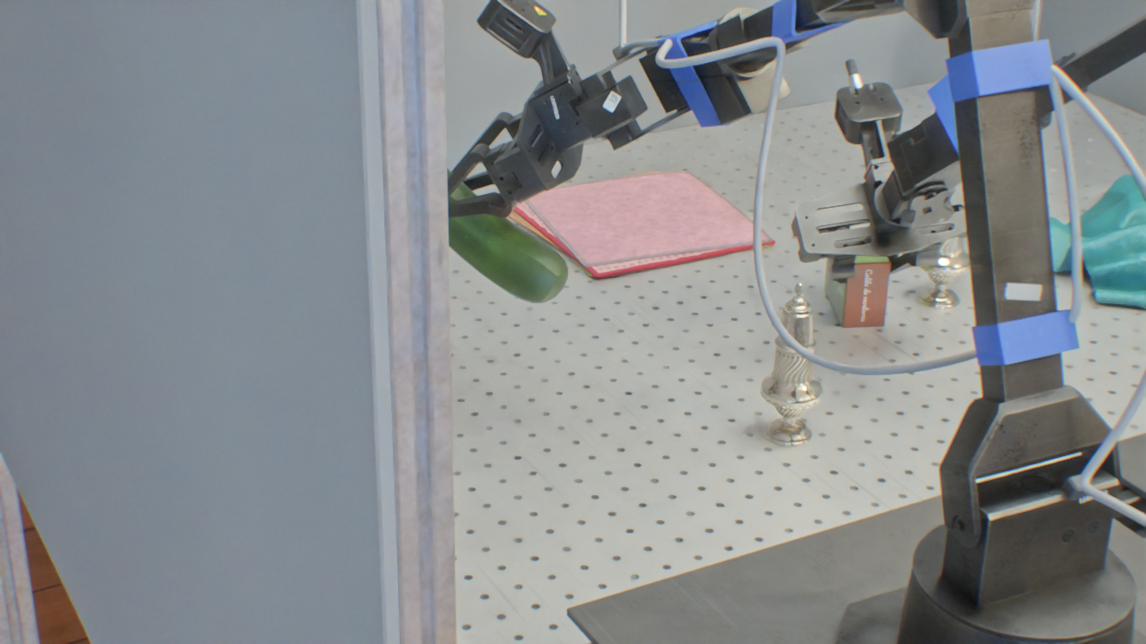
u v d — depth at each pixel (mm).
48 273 997
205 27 616
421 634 580
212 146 639
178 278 725
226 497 726
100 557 1031
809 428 1373
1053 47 2156
